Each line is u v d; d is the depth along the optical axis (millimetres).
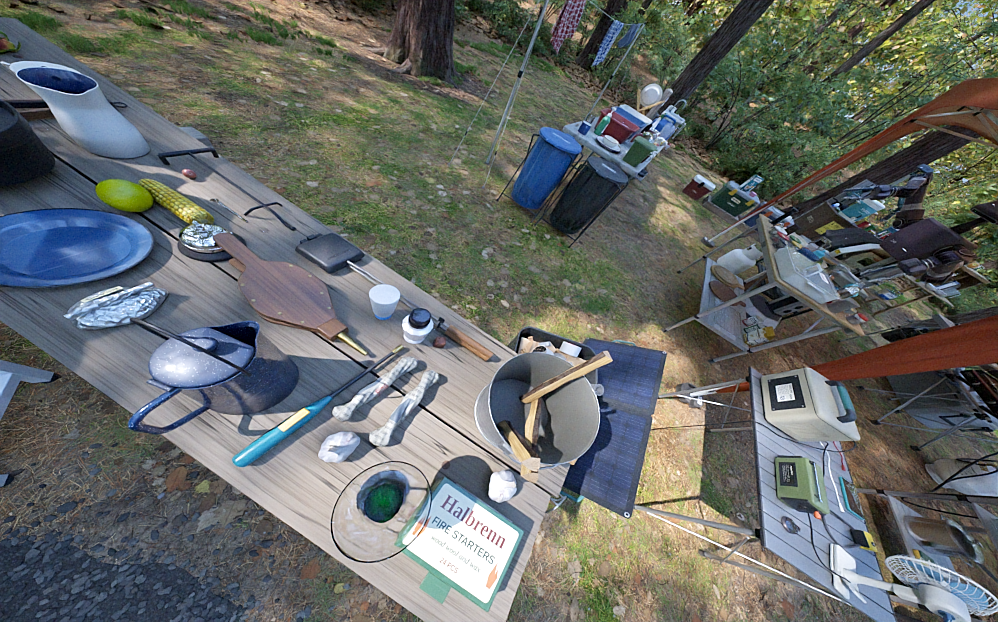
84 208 567
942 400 2810
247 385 393
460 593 401
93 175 612
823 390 1113
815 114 8430
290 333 569
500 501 502
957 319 4719
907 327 2985
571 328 1918
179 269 564
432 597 425
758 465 1018
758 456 1042
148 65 1932
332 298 644
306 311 569
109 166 637
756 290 1704
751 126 6887
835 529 973
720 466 1690
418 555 407
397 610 898
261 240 665
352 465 482
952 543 1573
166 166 689
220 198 691
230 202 694
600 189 2029
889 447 2472
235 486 418
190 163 718
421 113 2988
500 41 6543
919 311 5907
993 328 990
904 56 17699
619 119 2486
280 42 2791
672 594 1203
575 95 6145
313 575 877
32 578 711
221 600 792
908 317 5299
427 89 3420
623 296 2359
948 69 8034
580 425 546
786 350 2830
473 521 453
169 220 614
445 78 3699
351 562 416
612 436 1287
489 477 546
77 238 529
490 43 5845
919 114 2217
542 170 2120
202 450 428
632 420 1331
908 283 7203
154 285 501
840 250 2479
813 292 1545
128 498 836
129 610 732
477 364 679
